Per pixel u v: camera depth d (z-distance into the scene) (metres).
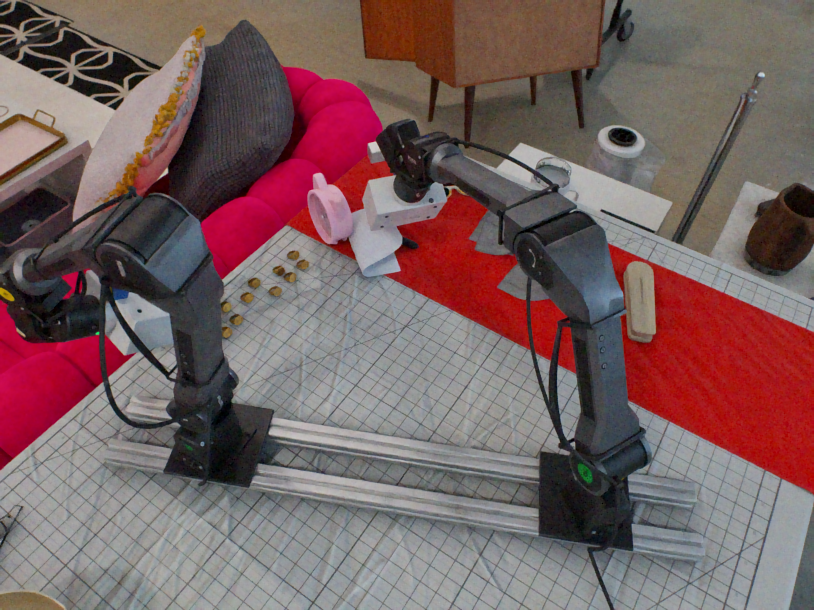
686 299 1.188
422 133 3.123
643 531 0.865
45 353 1.431
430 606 0.823
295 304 1.153
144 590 0.825
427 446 0.941
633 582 0.849
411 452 0.934
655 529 0.867
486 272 1.219
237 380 0.854
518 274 1.214
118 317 0.659
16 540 0.862
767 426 1.013
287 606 0.818
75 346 1.439
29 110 2.419
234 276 1.194
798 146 3.151
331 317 1.136
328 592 0.831
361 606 0.821
